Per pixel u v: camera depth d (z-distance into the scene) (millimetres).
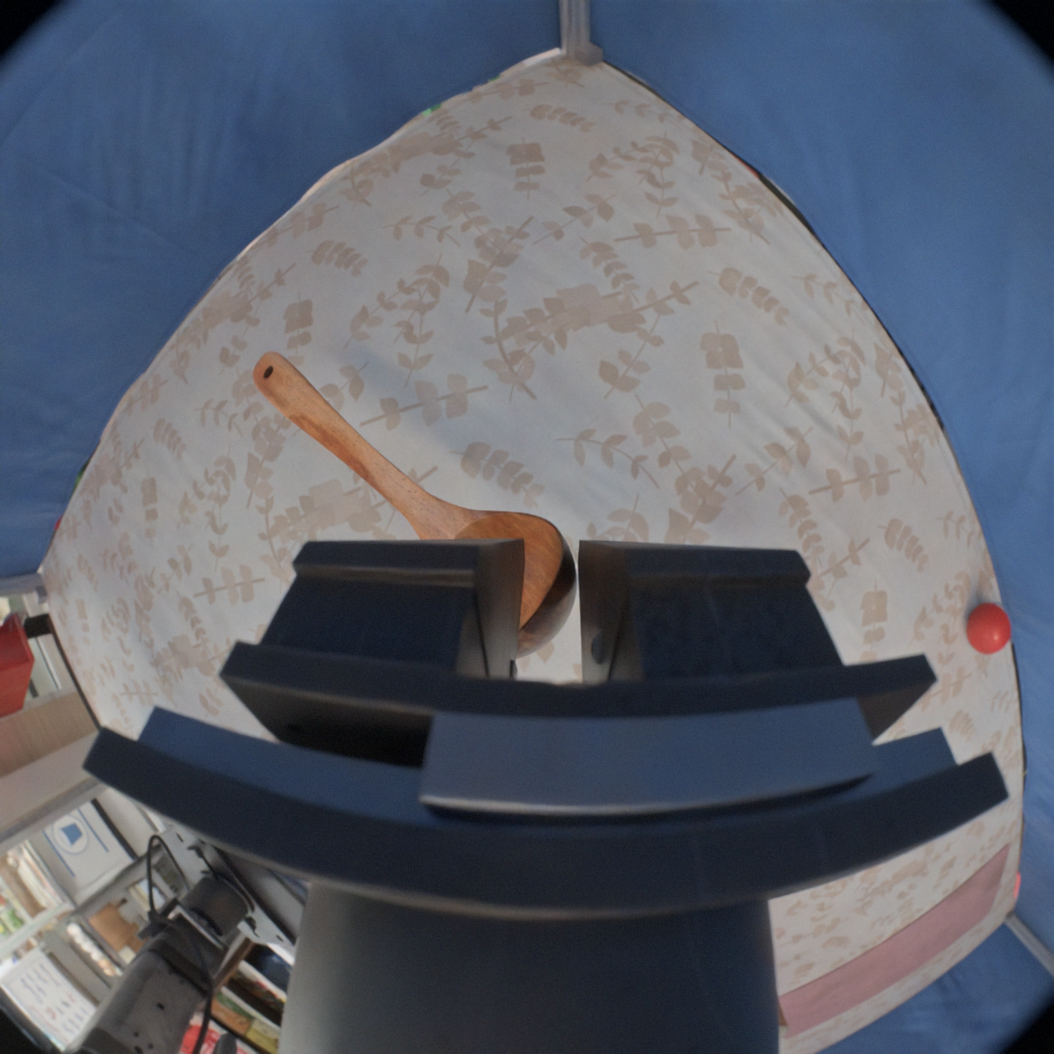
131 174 144
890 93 97
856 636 258
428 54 202
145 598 316
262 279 285
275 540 295
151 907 193
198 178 190
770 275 248
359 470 165
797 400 253
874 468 249
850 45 89
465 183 265
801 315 248
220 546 301
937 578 247
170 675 318
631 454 267
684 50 178
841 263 237
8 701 351
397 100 235
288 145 221
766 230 245
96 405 283
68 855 749
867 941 266
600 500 271
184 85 114
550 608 126
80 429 282
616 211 256
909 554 249
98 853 885
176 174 173
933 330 196
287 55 142
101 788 575
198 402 297
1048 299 93
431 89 241
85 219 141
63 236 134
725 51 154
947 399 222
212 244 255
